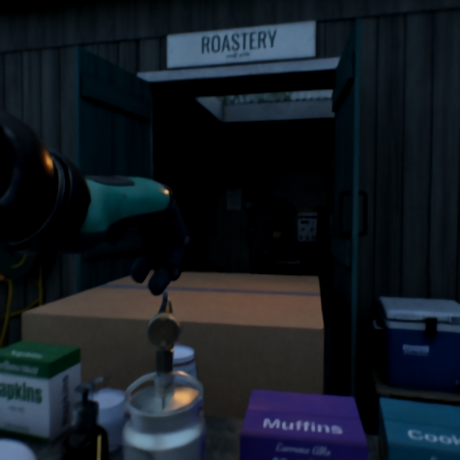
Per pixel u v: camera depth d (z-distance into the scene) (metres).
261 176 5.441
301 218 4.738
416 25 2.119
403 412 0.562
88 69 1.967
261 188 5.447
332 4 2.198
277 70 2.283
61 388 0.650
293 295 1.480
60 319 1.188
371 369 2.052
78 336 1.179
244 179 5.497
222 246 5.599
